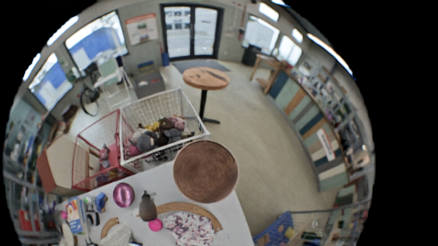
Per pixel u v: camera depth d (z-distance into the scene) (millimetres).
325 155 893
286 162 1348
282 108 1648
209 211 483
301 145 1476
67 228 343
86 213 402
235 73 2260
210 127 1528
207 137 676
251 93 1909
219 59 2634
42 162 303
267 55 2236
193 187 484
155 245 422
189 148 438
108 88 1294
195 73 866
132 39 1228
